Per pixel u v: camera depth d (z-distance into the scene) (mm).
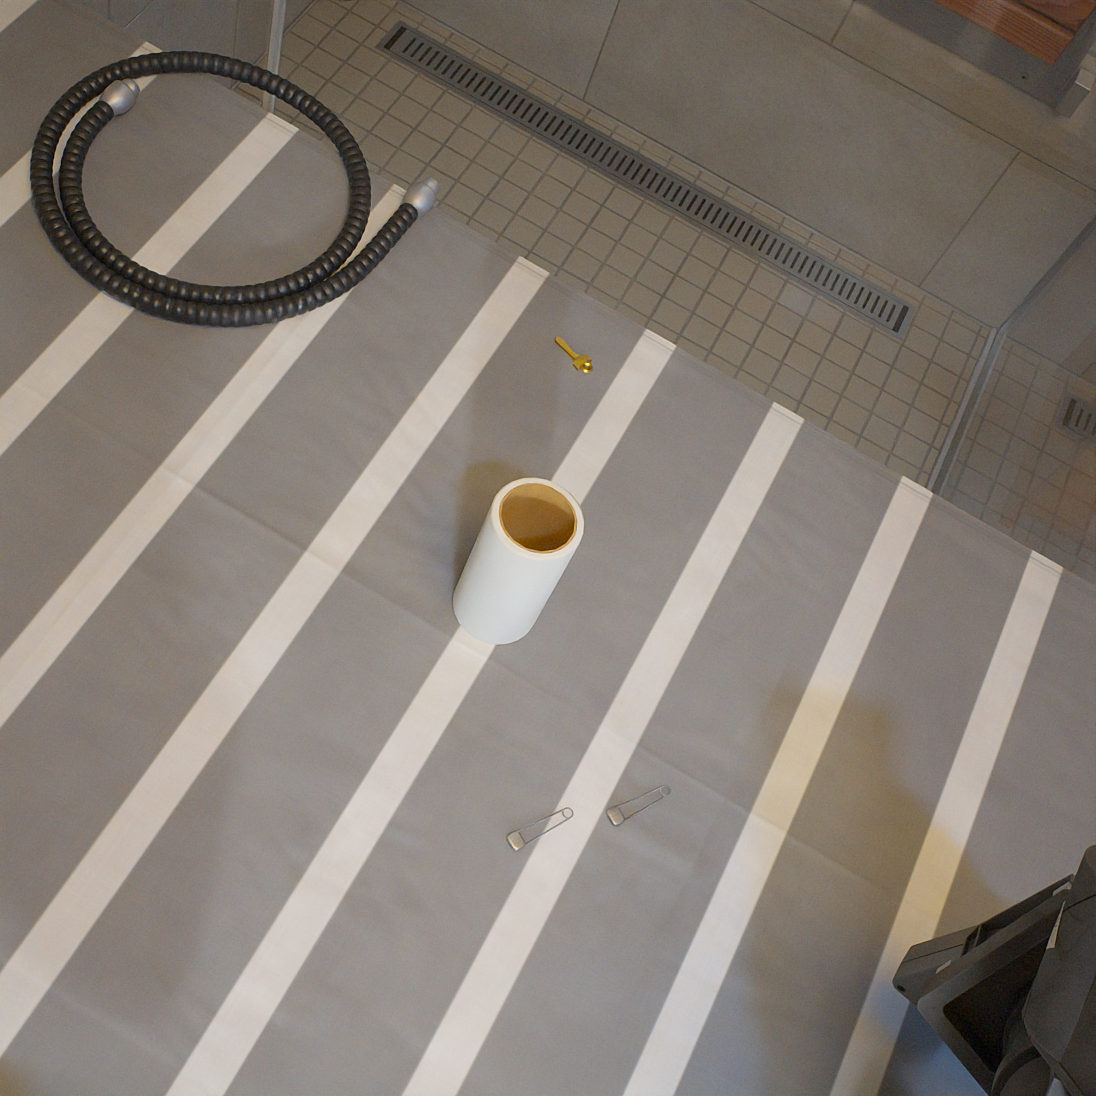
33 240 850
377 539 811
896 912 778
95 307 838
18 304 828
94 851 696
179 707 739
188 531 786
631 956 733
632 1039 714
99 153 891
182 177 897
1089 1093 422
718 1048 722
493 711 778
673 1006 726
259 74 937
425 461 842
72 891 685
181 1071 660
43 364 813
